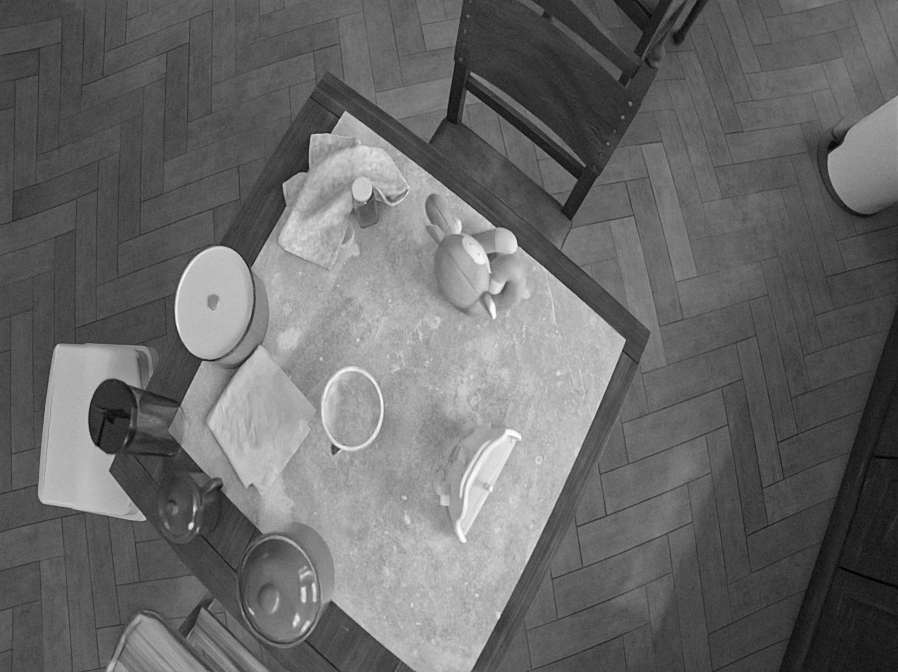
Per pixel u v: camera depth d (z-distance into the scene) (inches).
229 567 33.85
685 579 61.93
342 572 33.95
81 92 72.96
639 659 60.22
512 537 34.49
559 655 60.42
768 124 73.58
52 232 68.78
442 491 31.92
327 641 33.20
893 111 62.16
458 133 51.57
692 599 61.47
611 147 39.42
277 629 26.35
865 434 63.82
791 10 77.70
